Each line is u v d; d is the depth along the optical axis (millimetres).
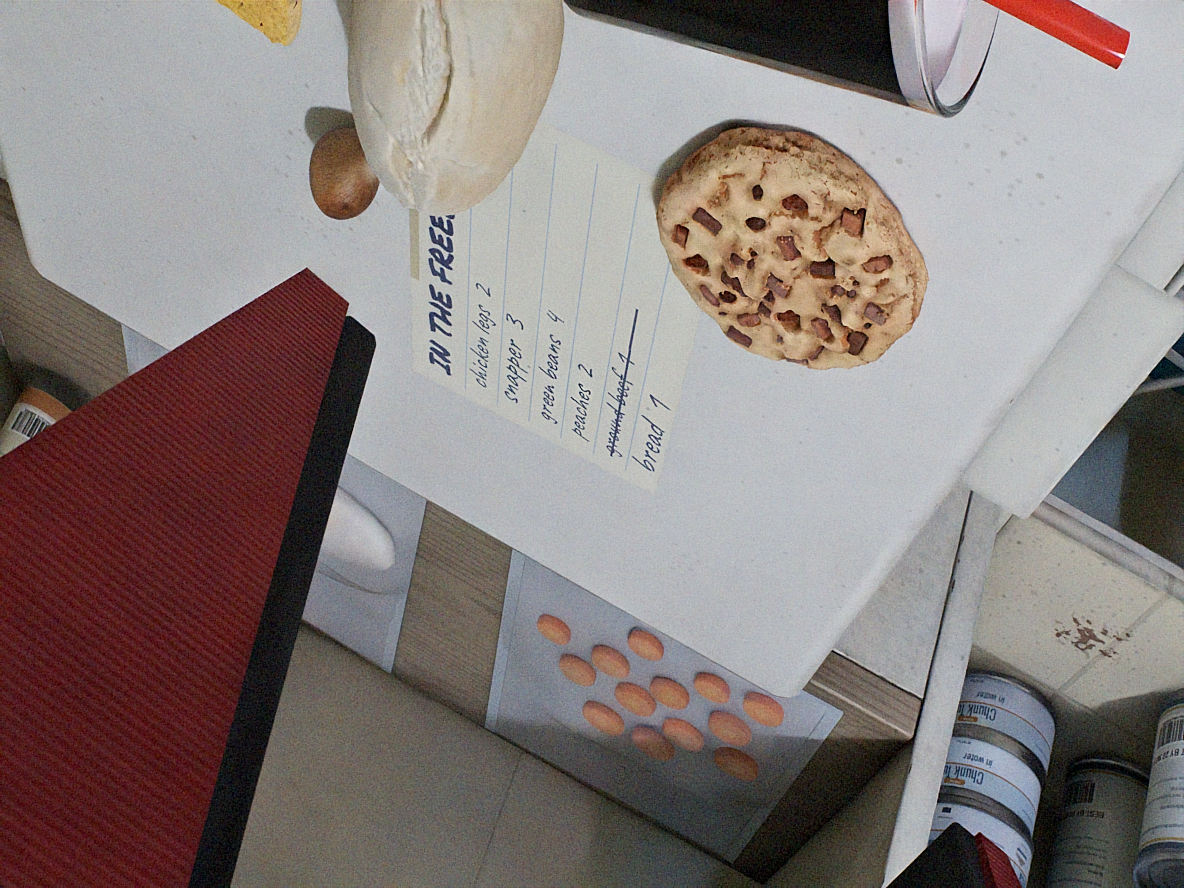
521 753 1011
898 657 744
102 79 549
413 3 382
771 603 622
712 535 601
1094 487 1191
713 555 613
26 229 673
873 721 733
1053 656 891
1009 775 902
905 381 473
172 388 50
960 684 745
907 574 765
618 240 484
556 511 646
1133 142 362
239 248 598
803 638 633
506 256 519
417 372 608
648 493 599
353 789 978
